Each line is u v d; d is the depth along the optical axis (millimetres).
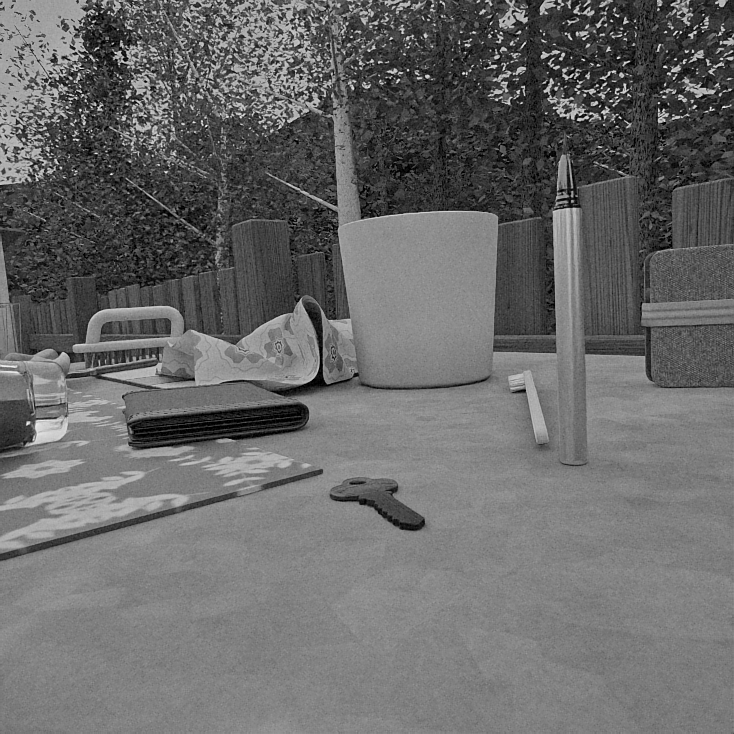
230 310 1485
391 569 152
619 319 690
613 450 250
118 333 2259
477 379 468
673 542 158
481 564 152
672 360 392
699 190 607
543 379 467
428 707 100
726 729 91
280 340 564
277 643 122
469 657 113
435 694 103
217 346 535
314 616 132
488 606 131
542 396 391
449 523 181
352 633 124
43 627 134
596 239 701
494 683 105
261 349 579
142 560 168
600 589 135
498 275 820
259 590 146
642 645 113
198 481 236
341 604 136
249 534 183
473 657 113
